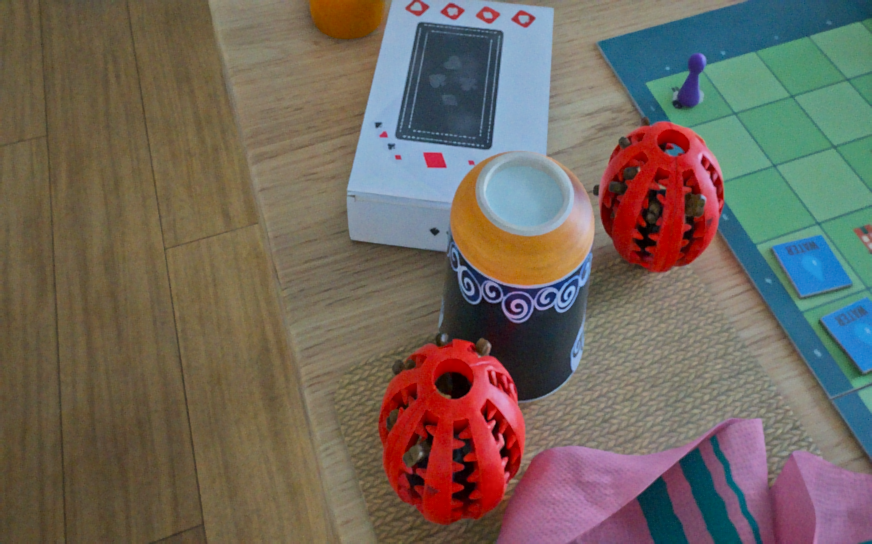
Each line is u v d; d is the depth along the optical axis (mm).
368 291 493
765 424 440
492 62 562
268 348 1418
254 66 612
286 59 617
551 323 414
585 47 629
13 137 1707
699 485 395
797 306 487
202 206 1605
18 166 1660
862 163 555
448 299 439
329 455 431
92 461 1295
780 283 496
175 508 1251
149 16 1946
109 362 1399
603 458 393
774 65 613
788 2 658
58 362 1398
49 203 1604
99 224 1575
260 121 578
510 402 376
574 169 554
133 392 1366
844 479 423
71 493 1265
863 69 611
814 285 493
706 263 508
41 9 1953
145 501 1257
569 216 401
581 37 636
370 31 633
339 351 468
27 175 1646
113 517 1243
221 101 1780
